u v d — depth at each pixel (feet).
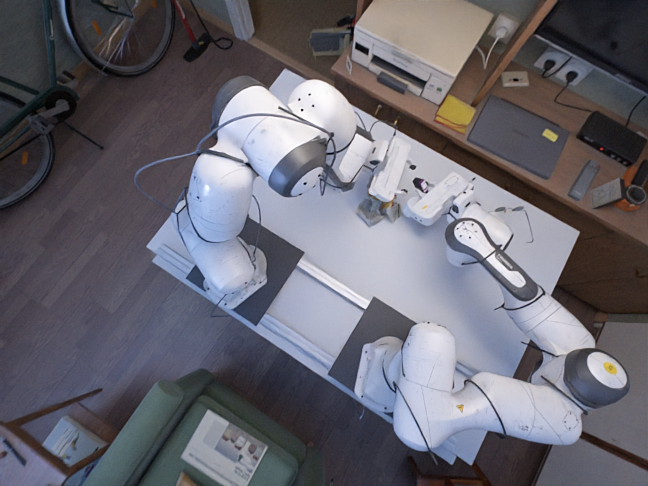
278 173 1.536
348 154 2.682
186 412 4.043
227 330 5.670
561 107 3.956
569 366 2.052
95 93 6.737
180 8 6.064
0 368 5.505
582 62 3.651
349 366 3.245
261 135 1.524
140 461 3.617
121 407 5.378
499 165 3.831
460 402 2.033
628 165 3.720
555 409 1.958
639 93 3.627
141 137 6.512
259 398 5.422
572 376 2.007
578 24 3.100
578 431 1.934
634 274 4.235
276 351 5.595
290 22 7.177
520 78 4.007
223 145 1.634
